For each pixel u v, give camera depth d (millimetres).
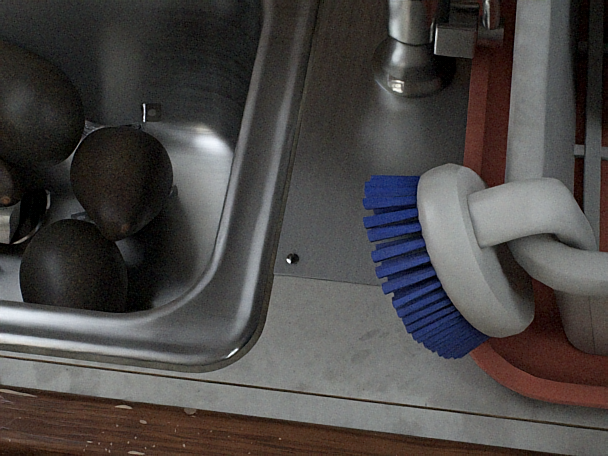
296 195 726
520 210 522
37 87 847
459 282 527
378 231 526
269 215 717
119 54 900
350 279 696
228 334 679
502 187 528
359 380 665
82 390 666
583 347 657
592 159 722
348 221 716
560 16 673
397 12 715
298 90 764
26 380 670
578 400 631
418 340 558
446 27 716
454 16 732
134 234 899
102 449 641
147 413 649
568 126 699
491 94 739
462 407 655
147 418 648
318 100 762
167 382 667
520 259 556
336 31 790
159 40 884
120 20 874
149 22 872
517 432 647
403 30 724
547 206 523
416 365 668
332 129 750
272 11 798
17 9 881
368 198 534
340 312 686
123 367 673
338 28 791
